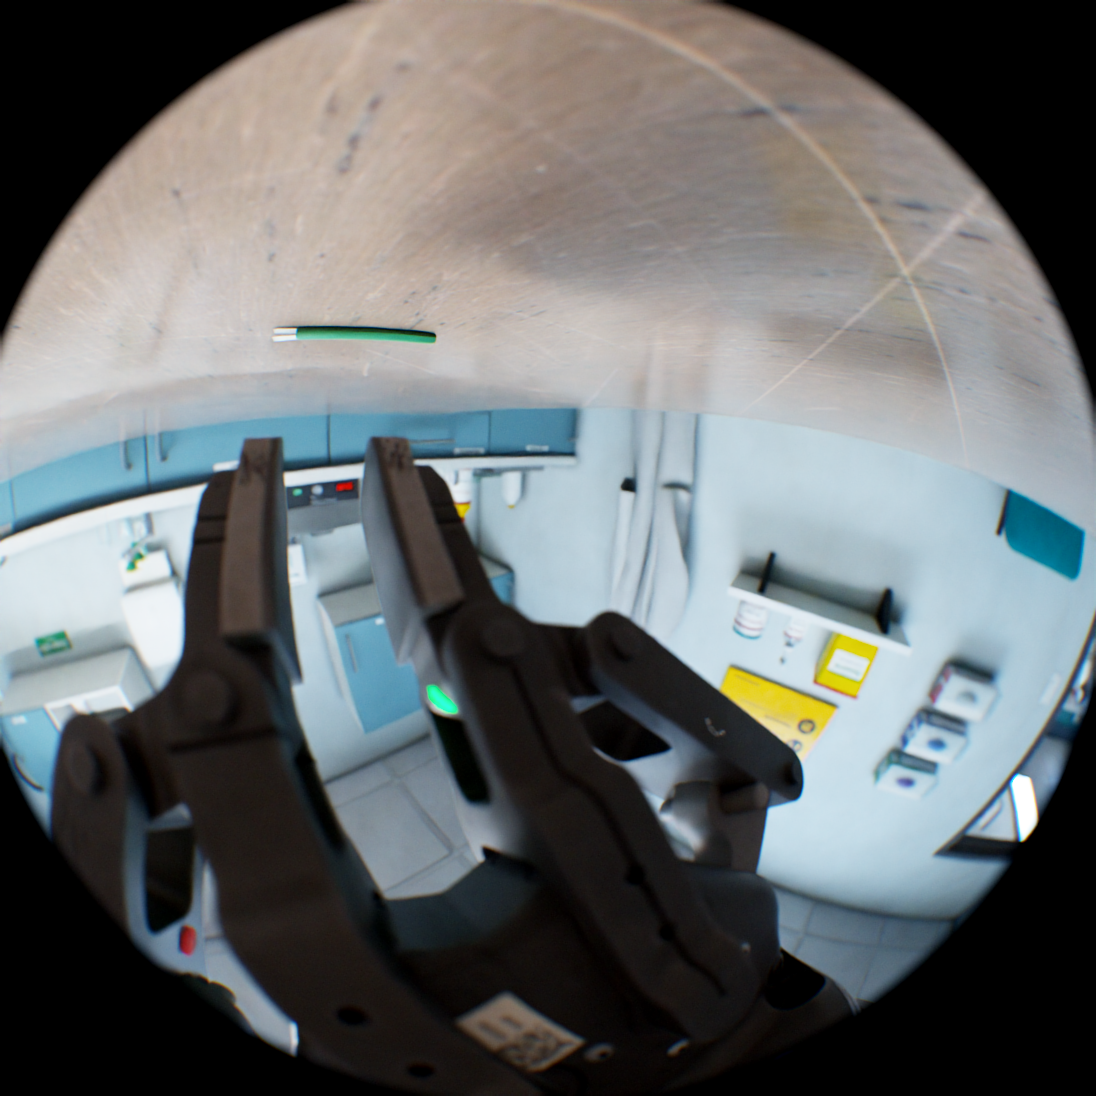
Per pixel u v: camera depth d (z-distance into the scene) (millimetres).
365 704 1275
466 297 82
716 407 253
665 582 1042
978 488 367
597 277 66
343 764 1556
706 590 1078
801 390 128
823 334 62
